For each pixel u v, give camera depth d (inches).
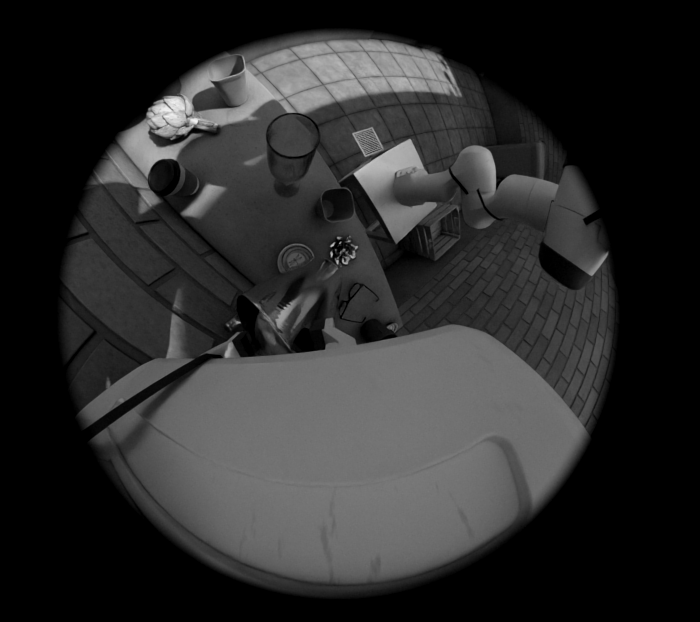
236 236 9.95
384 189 17.34
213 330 5.92
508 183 4.05
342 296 18.24
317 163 8.65
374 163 14.38
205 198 6.84
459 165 7.33
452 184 9.74
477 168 5.96
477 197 8.10
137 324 2.23
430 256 36.12
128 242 2.12
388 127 20.46
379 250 45.68
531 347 12.89
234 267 11.70
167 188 3.17
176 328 3.91
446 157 28.60
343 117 17.21
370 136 21.98
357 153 24.97
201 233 8.29
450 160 29.43
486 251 29.36
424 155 27.62
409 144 12.86
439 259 39.12
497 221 30.69
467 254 33.54
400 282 43.29
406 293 39.57
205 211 7.46
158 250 4.09
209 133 3.49
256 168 7.26
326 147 22.20
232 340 3.20
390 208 19.60
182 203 5.97
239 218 9.20
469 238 35.70
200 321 5.39
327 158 24.20
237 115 3.45
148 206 3.33
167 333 3.40
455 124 17.96
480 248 31.24
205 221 7.92
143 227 3.00
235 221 9.19
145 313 2.68
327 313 5.38
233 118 3.51
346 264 15.32
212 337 5.75
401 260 49.03
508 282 21.51
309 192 10.12
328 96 12.12
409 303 37.18
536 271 16.14
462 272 31.77
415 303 36.16
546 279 13.49
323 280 6.75
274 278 4.98
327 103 13.64
